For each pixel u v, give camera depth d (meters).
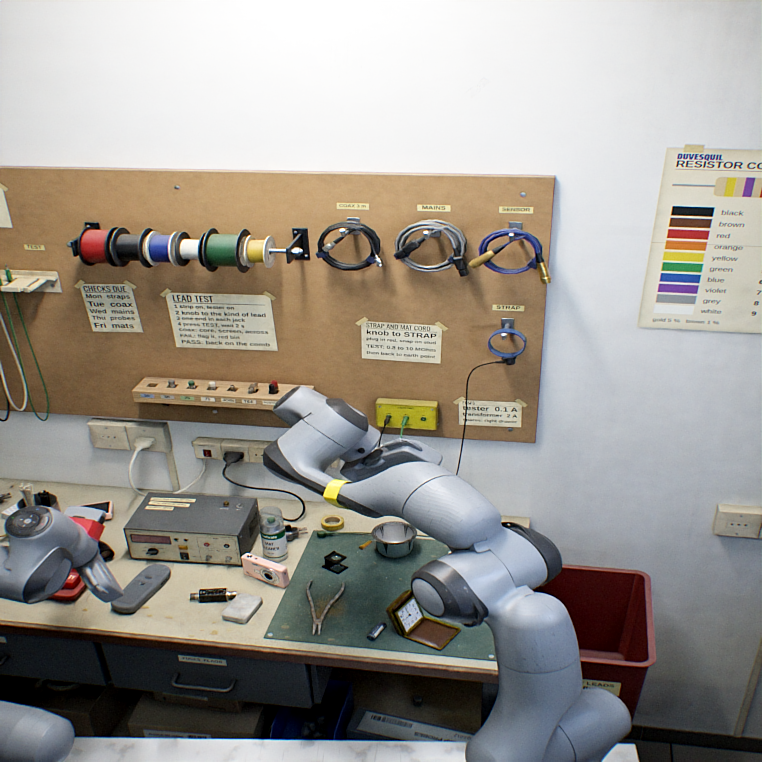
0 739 1.461
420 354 2.002
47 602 2.002
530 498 2.203
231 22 1.688
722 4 1.542
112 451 2.335
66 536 1.585
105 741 1.875
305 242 1.893
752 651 2.369
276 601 1.986
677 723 2.571
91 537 1.676
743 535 2.126
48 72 1.798
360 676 2.570
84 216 1.945
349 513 2.266
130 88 1.789
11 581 1.530
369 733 2.324
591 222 1.792
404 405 2.057
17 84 1.822
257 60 1.719
